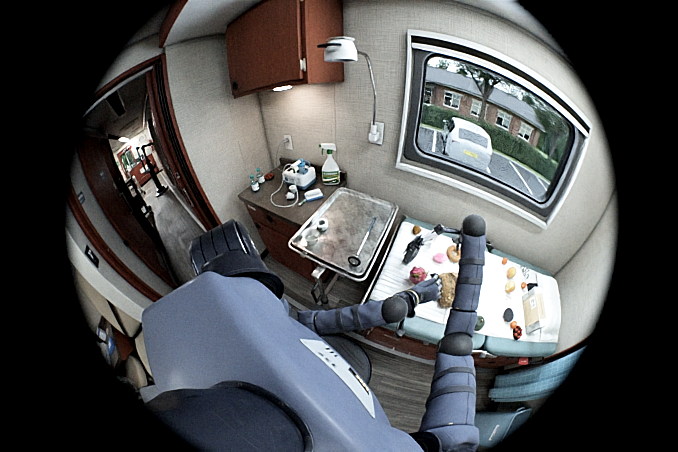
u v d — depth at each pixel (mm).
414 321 568
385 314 366
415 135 772
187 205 2439
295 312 450
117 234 527
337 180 1080
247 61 513
